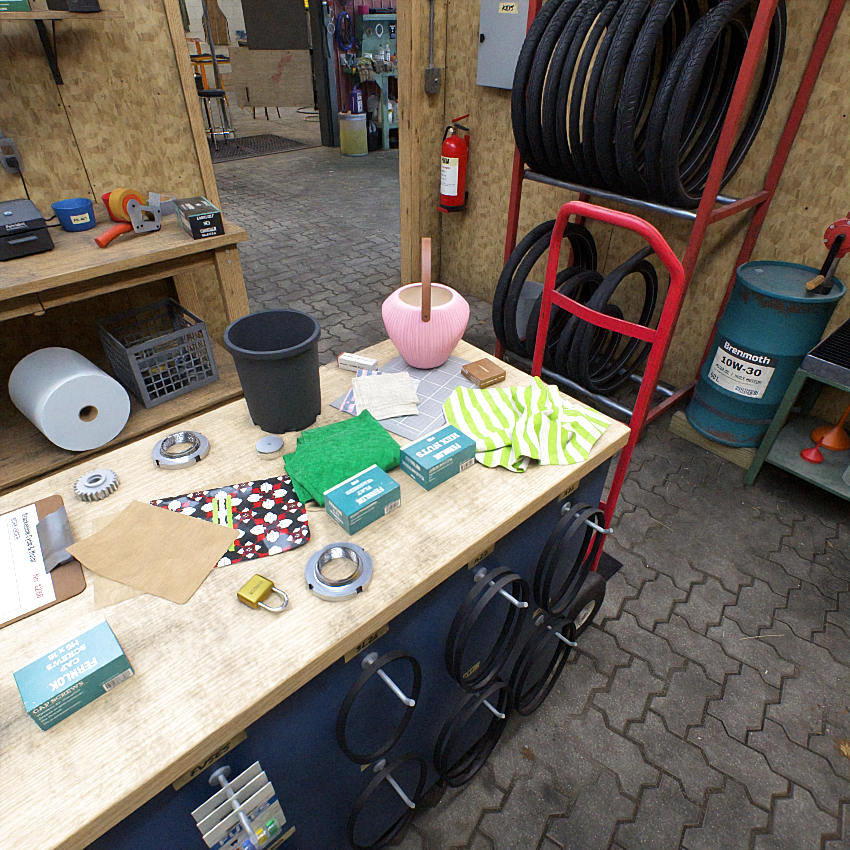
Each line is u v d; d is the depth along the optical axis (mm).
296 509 875
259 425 1048
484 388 1152
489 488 918
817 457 2126
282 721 729
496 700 1345
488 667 1098
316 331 966
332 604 741
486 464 957
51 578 769
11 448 2090
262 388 960
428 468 881
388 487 854
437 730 1159
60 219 1997
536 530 1007
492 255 3401
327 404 1105
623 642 1707
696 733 1496
